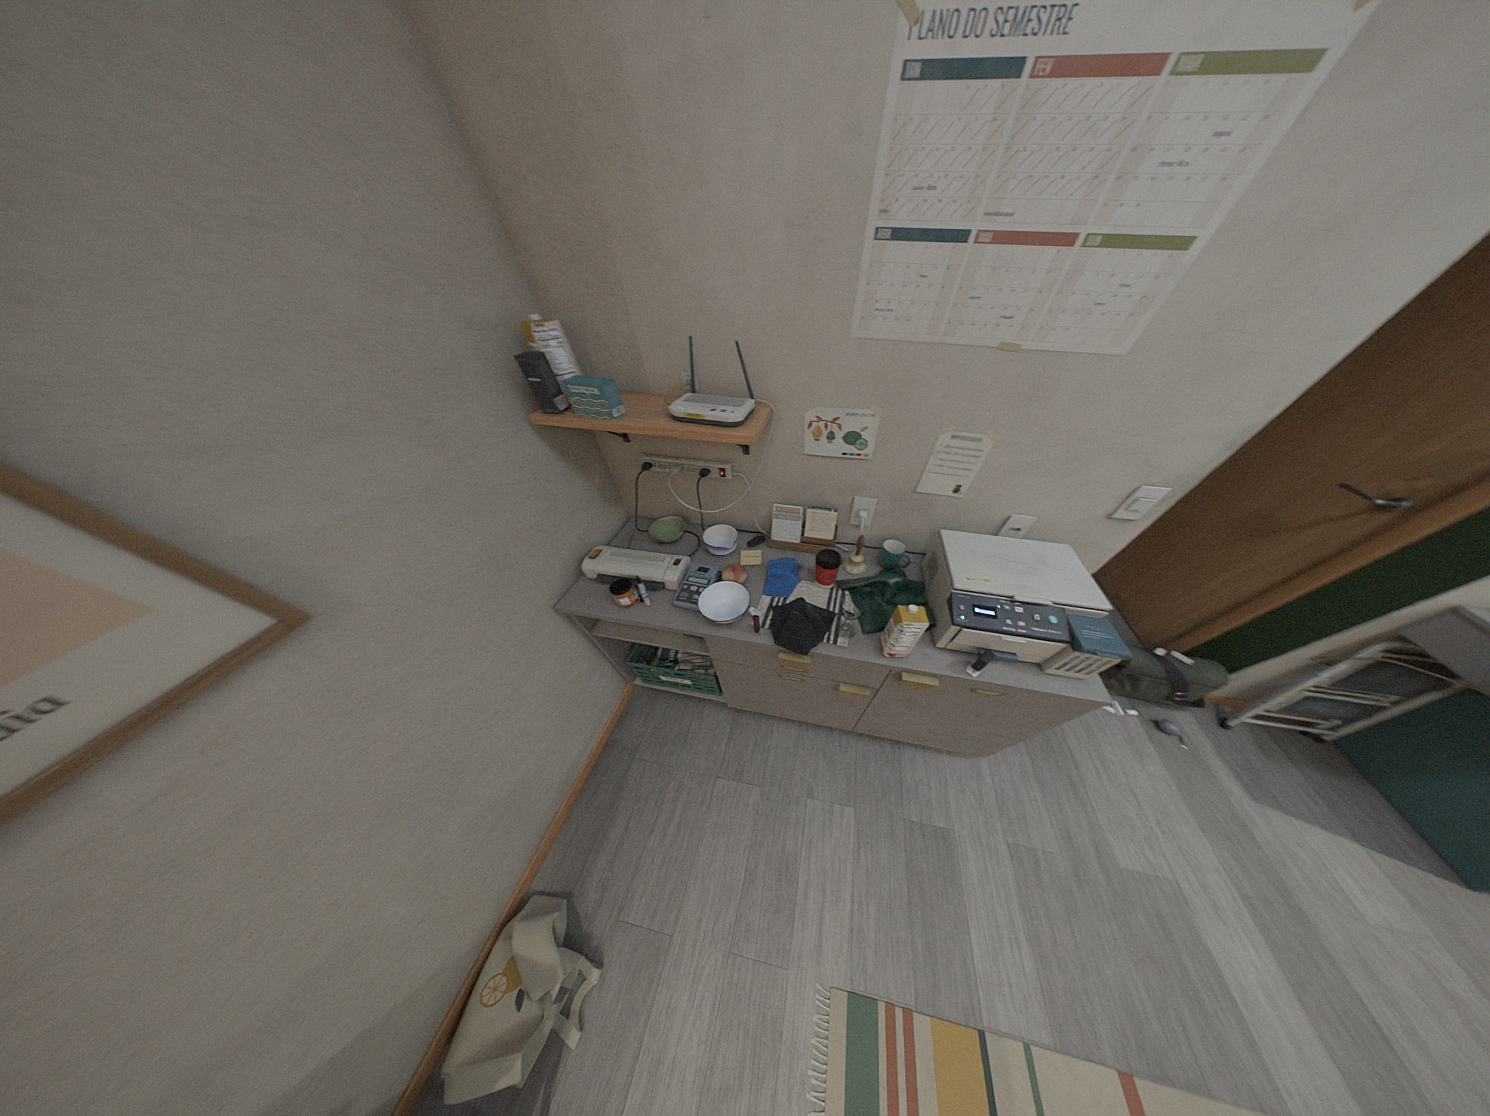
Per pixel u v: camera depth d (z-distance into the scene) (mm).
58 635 348
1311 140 475
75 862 379
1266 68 442
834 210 612
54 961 376
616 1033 890
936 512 1065
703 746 1400
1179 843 1195
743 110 547
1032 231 586
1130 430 790
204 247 400
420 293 603
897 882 1110
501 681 884
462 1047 812
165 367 388
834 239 641
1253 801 1291
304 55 448
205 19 381
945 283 657
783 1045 881
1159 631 1714
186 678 424
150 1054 446
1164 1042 893
